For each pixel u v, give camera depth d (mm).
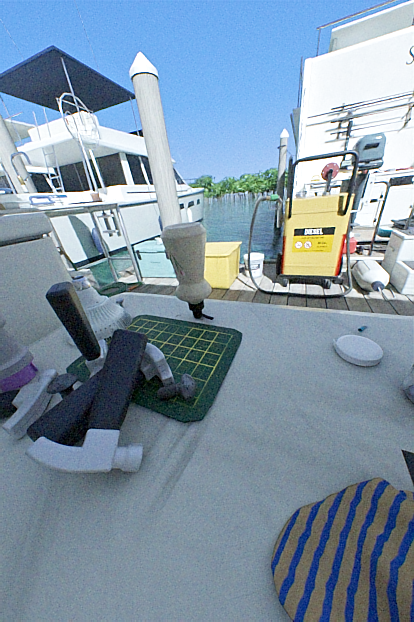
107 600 124
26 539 151
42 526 156
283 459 177
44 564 139
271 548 135
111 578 131
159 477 176
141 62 2116
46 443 156
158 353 245
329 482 161
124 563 136
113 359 213
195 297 343
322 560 126
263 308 402
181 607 119
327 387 234
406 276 1515
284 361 275
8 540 152
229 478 170
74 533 151
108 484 175
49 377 274
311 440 188
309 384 240
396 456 170
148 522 152
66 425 182
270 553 133
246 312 396
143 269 2532
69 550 144
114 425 183
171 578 128
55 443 159
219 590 123
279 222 1746
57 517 160
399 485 155
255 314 386
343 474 164
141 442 203
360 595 114
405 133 3227
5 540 152
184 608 118
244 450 187
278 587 116
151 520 153
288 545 133
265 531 142
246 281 2142
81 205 1618
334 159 3679
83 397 203
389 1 2759
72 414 189
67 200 2029
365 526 133
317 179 3514
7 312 460
